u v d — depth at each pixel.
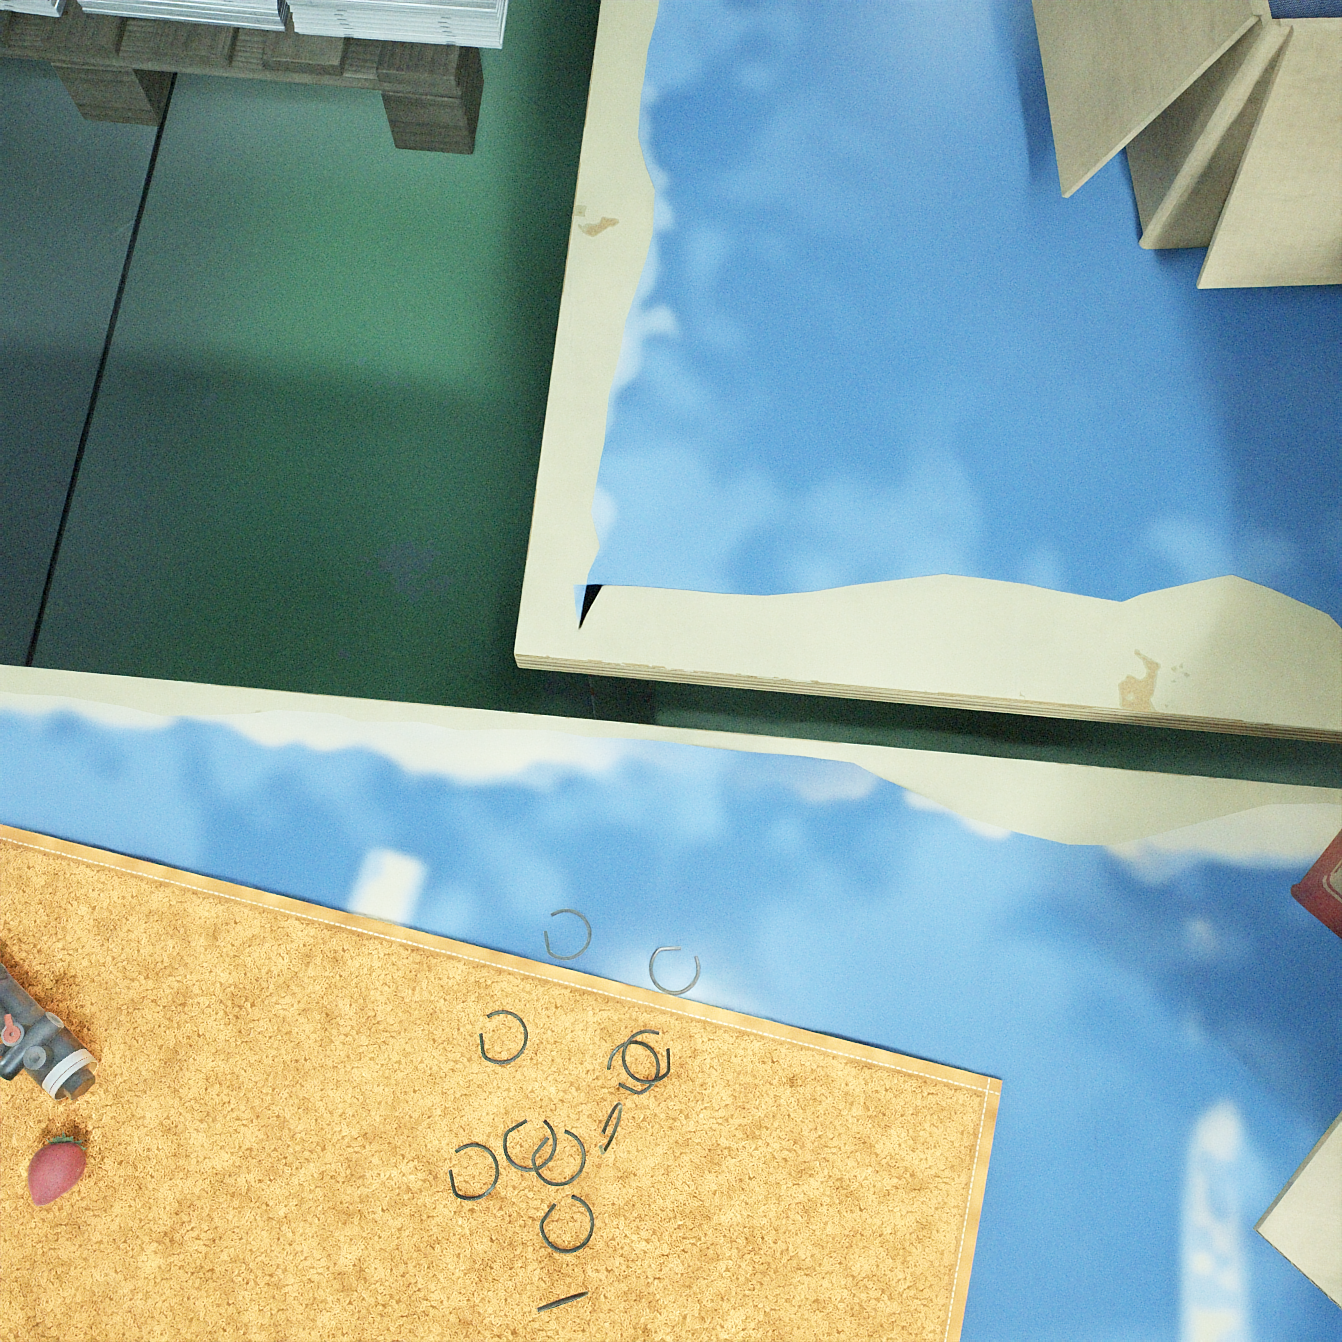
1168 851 0.663
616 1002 0.632
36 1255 0.594
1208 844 0.665
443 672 1.476
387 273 1.625
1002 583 0.705
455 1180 0.607
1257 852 0.664
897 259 0.762
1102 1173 0.618
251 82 1.704
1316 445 0.732
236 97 1.697
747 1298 0.595
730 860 0.657
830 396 0.735
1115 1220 0.612
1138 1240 0.609
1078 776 0.675
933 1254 0.602
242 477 1.541
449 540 1.522
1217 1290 0.604
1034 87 0.800
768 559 0.705
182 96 1.696
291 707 0.677
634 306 0.749
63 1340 0.585
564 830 0.660
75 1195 0.602
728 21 0.810
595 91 0.794
